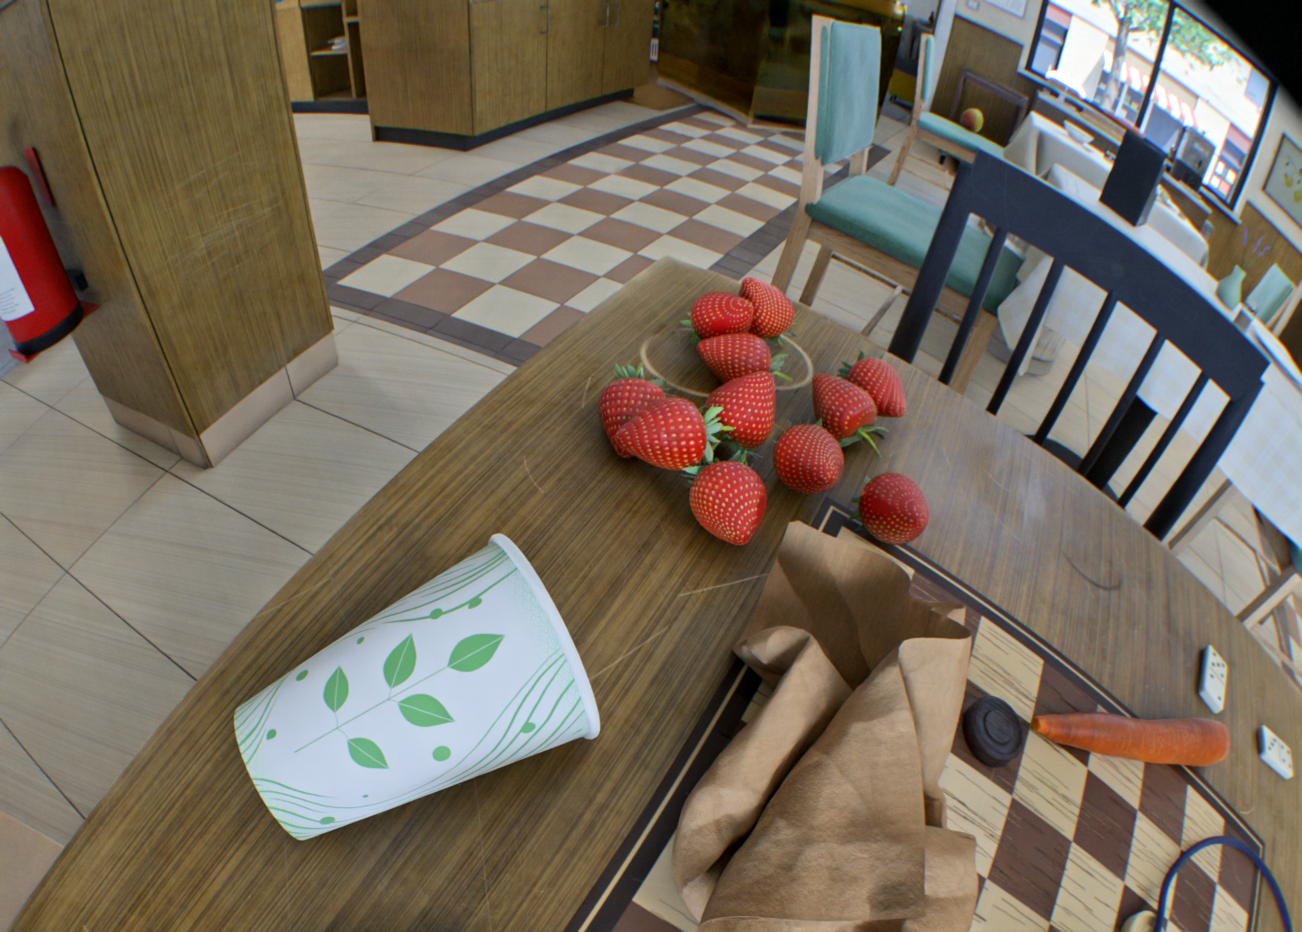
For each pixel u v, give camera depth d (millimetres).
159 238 880
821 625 286
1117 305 677
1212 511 1121
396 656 220
